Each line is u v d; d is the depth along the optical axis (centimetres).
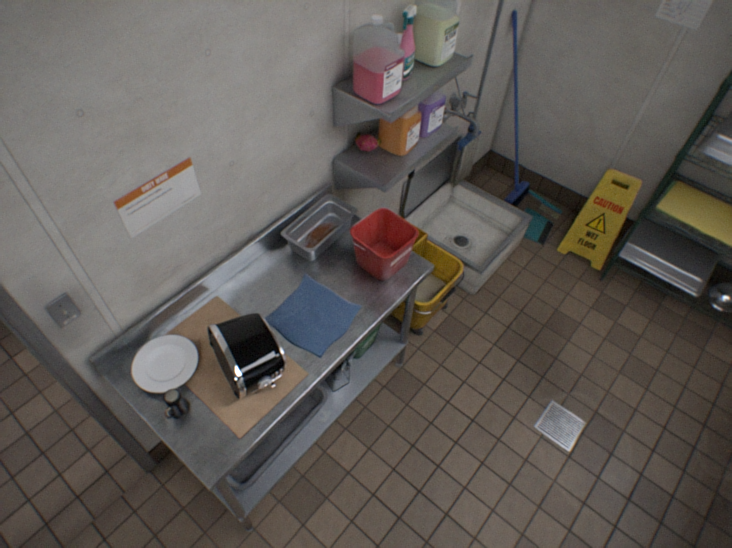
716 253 316.8
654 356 294.3
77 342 168.2
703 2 246.5
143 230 164.4
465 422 267.2
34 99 117.9
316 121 203.8
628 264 337.4
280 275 211.6
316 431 235.5
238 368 166.1
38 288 145.7
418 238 283.7
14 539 227.9
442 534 233.5
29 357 284.6
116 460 250.9
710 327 307.7
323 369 185.3
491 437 262.4
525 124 352.1
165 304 189.2
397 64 184.3
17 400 268.8
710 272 295.6
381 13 199.1
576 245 333.7
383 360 259.3
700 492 247.5
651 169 312.6
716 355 295.6
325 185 234.2
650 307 315.9
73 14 114.7
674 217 274.6
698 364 291.7
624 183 305.8
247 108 171.2
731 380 285.7
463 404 273.3
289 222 221.7
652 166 311.0
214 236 193.2
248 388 168.8
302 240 223.9
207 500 240.3
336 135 219.7
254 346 171.0
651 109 291.8
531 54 319.5
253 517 236.1
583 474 251.8
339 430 262.9
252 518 235.9
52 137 125.9
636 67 283.9
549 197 374.2
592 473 252.3
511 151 373.2
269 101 177.5
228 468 162.8
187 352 184.4
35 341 153.8
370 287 208.9
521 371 286.4
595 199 313.9
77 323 163.9
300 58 178.0
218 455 165.2
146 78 137.0
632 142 310.4
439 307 295.1
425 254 300.3
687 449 260.7
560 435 263.4
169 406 166.7
